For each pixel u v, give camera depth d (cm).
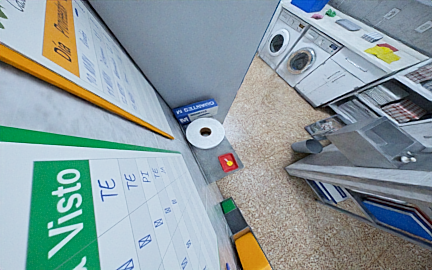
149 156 11.4
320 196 120.7
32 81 5.5
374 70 116.5
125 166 7.6
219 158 53.5
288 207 125.4
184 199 14.5
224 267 18.5
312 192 134.2
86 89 7.8
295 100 196.5
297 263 106.1
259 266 25.7
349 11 146.8
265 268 25.1
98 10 19.2
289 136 164.5
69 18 10.0
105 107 9.1
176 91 47.3
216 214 35.5
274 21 180.0
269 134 163.3
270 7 29.5
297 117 180.8
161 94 45.5
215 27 29.0
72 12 11.0
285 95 199.8
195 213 15.8
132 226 6.0
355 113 159.8
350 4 143.7
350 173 82.2
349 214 98.4
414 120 129.7
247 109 179.5
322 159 124.0
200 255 11.3
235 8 26.7
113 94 10.7
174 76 39.2
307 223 120.4
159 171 11.8
